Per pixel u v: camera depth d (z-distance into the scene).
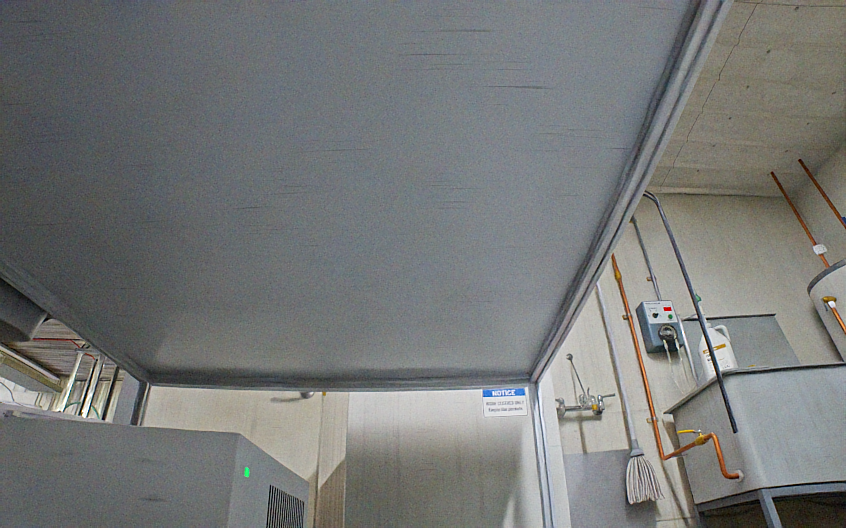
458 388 1.359
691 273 2.683
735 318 2.500
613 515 1.926
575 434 2.155
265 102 0.569
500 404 1.473
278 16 0.472
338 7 0.468
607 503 1.959
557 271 0.906
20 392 5.956
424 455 1.382
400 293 0.963
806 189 2.942
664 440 2.118
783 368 1.687
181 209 0.732
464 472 1.352
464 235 0.808
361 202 0.733
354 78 0.546
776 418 1.576
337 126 0.607
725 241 2.827
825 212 2.783
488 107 0.586
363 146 0.638
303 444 1.889
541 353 1.209
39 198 0.690
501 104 0.582
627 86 0.552
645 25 0.480
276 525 0.525
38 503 0.394
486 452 1.386
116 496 0.401
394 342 1.157
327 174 0.681
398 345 1.172
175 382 1.347
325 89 0.558
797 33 2.030
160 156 0.633
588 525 1.907
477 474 1.348
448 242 0.823
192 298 0.972
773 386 1.649
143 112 0.565
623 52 0.512
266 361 1.257
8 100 0.531
